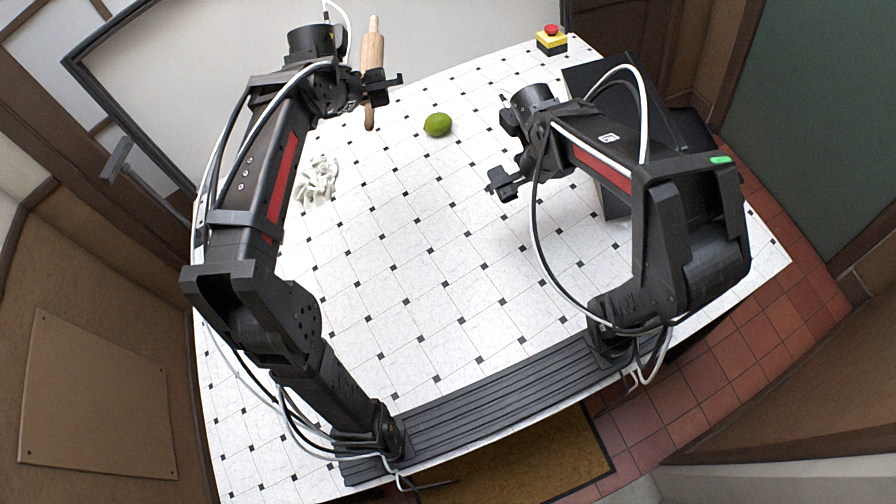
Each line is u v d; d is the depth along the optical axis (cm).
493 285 76.7
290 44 44.0
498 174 65.4
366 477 60.0
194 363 162.2
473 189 88.5
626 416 131.4
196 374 159.9
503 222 83.1
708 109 179.9
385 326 76.5
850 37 86.7
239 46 81.3
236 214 30.4
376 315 78.0
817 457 40.8
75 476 75.1
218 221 30.1
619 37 143.9
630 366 64.3
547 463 128.0
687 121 87.7
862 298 118.9
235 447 68.4
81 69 61.8
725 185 26.5
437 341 73.3
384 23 93.1
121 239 123.6
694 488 82.6
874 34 77.8
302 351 33.6
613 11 132.2
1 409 61.8
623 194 34.3
